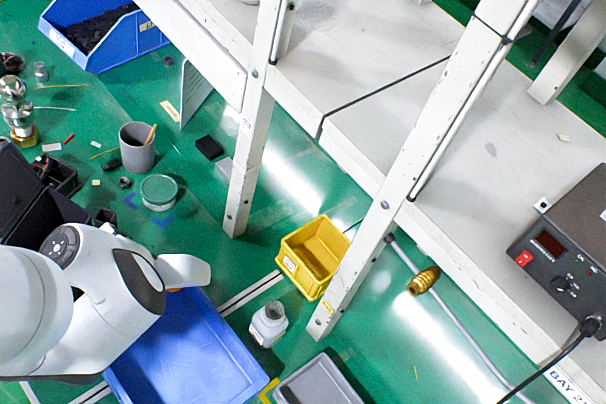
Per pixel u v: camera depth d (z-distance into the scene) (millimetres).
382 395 1072
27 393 928
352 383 1072
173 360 1010
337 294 956
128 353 999
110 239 757
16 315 447
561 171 815
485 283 669
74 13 1462
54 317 497
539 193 775
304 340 1103
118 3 1557
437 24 981
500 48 510
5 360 471
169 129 1356
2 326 435
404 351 1141
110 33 1344
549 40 3221
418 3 1005
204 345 1041
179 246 1165
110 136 1299
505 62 958
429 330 1185
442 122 606
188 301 1087
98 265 701
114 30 1352
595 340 644
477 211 725
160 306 728
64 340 691
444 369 1137
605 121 3223
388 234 799
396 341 1150
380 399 1066
